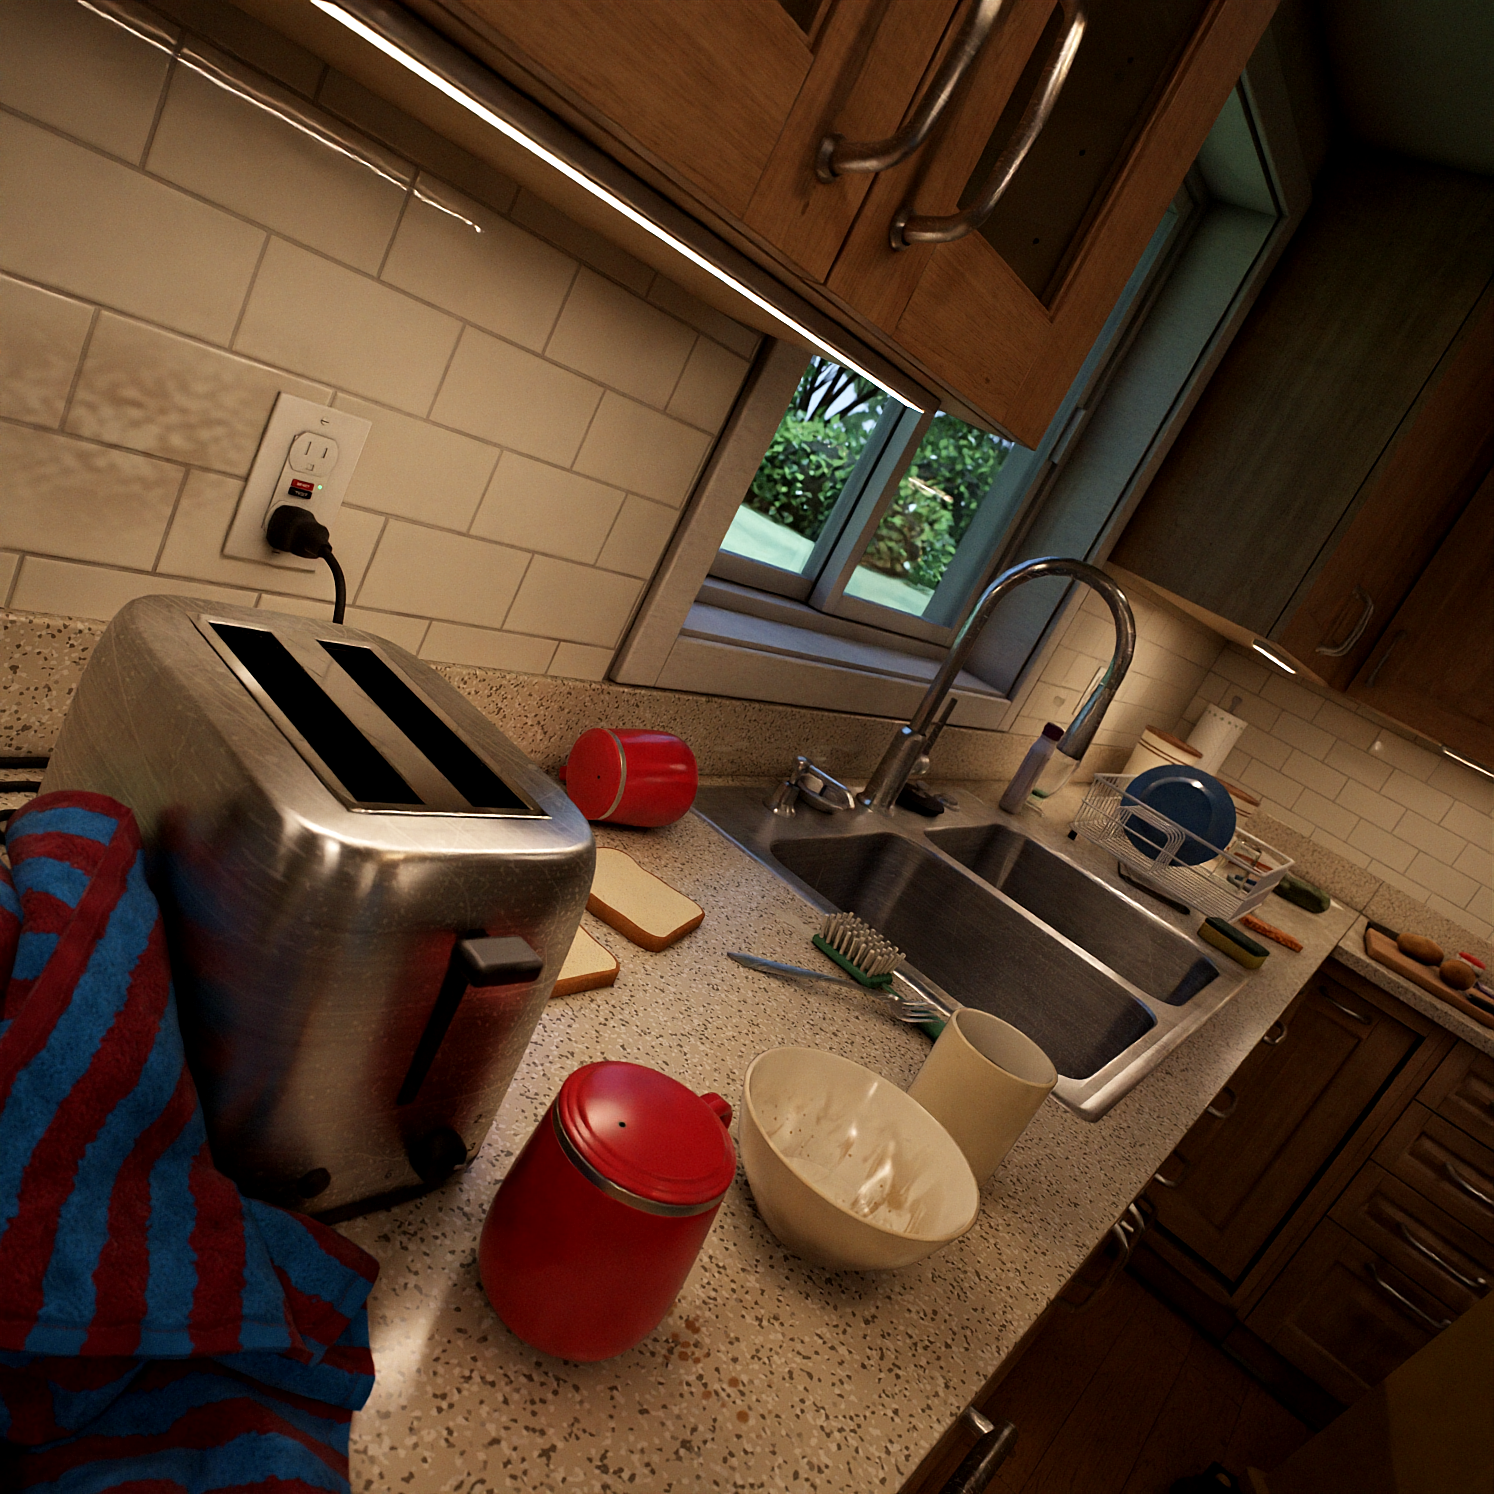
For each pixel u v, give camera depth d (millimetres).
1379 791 2731
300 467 712
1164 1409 2089
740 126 429
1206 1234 2360
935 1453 1328
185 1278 362
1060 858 1736
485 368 785
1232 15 656
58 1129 348
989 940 1377
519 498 873
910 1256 563
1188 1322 2399
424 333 735
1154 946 1646
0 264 544
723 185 439
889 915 1453
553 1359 463
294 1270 407
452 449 801
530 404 832
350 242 666
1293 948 1941
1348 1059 2227
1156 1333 2305
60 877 384
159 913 407
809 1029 838
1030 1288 666
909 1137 670
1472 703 2365
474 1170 542
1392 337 1699
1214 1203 2355
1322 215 1762
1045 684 2035
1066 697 2169
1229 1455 2054
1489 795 2601
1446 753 2654
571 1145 441
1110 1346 2191
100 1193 358
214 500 689
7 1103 337
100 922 380
